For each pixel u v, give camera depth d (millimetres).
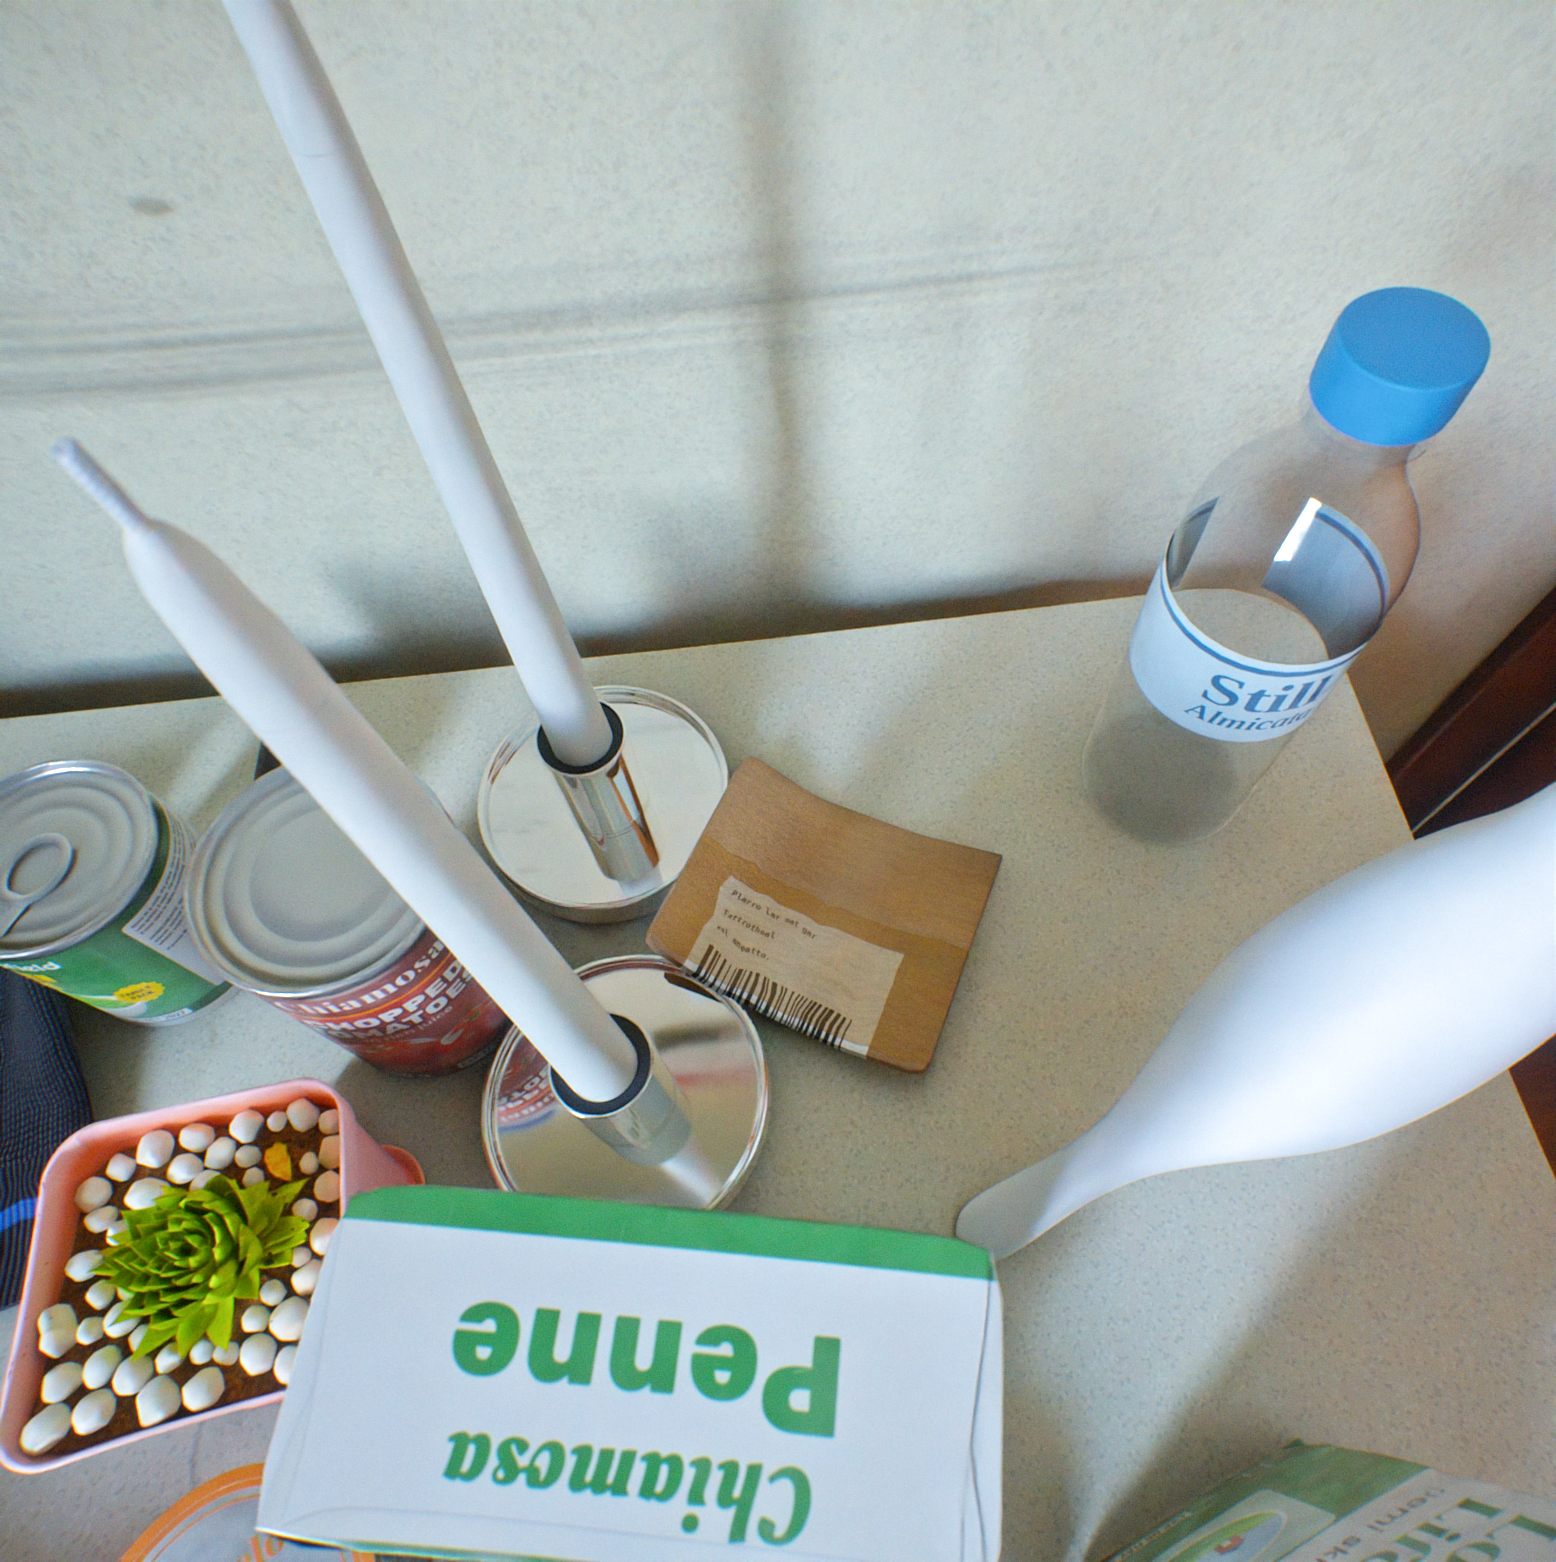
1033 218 354
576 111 309
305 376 375
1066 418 434
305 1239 290
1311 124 339
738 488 445
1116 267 375
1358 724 454
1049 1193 348
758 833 422
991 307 383
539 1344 187
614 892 417
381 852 177
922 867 423
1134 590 542
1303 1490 292
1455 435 471
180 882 366
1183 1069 321
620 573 484
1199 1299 359
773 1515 175
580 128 313
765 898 413
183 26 284
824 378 401
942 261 364
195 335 357
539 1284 191
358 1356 187
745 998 388
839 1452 179
